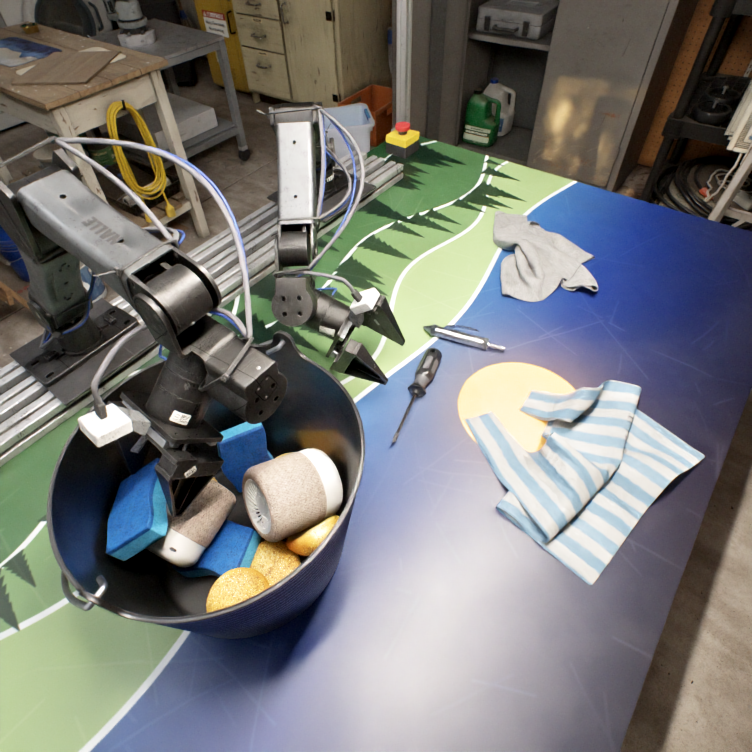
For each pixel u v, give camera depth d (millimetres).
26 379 887
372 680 594
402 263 1128
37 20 3319
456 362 924
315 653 615
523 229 1171
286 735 562
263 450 733
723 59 2340
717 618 1275
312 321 823
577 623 625
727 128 1909
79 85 1797
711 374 879
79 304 809
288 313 748
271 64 3278
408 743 553
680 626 1265
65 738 571
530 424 827
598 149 2466
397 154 1462
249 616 499
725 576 1341
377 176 1325
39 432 841
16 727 580
